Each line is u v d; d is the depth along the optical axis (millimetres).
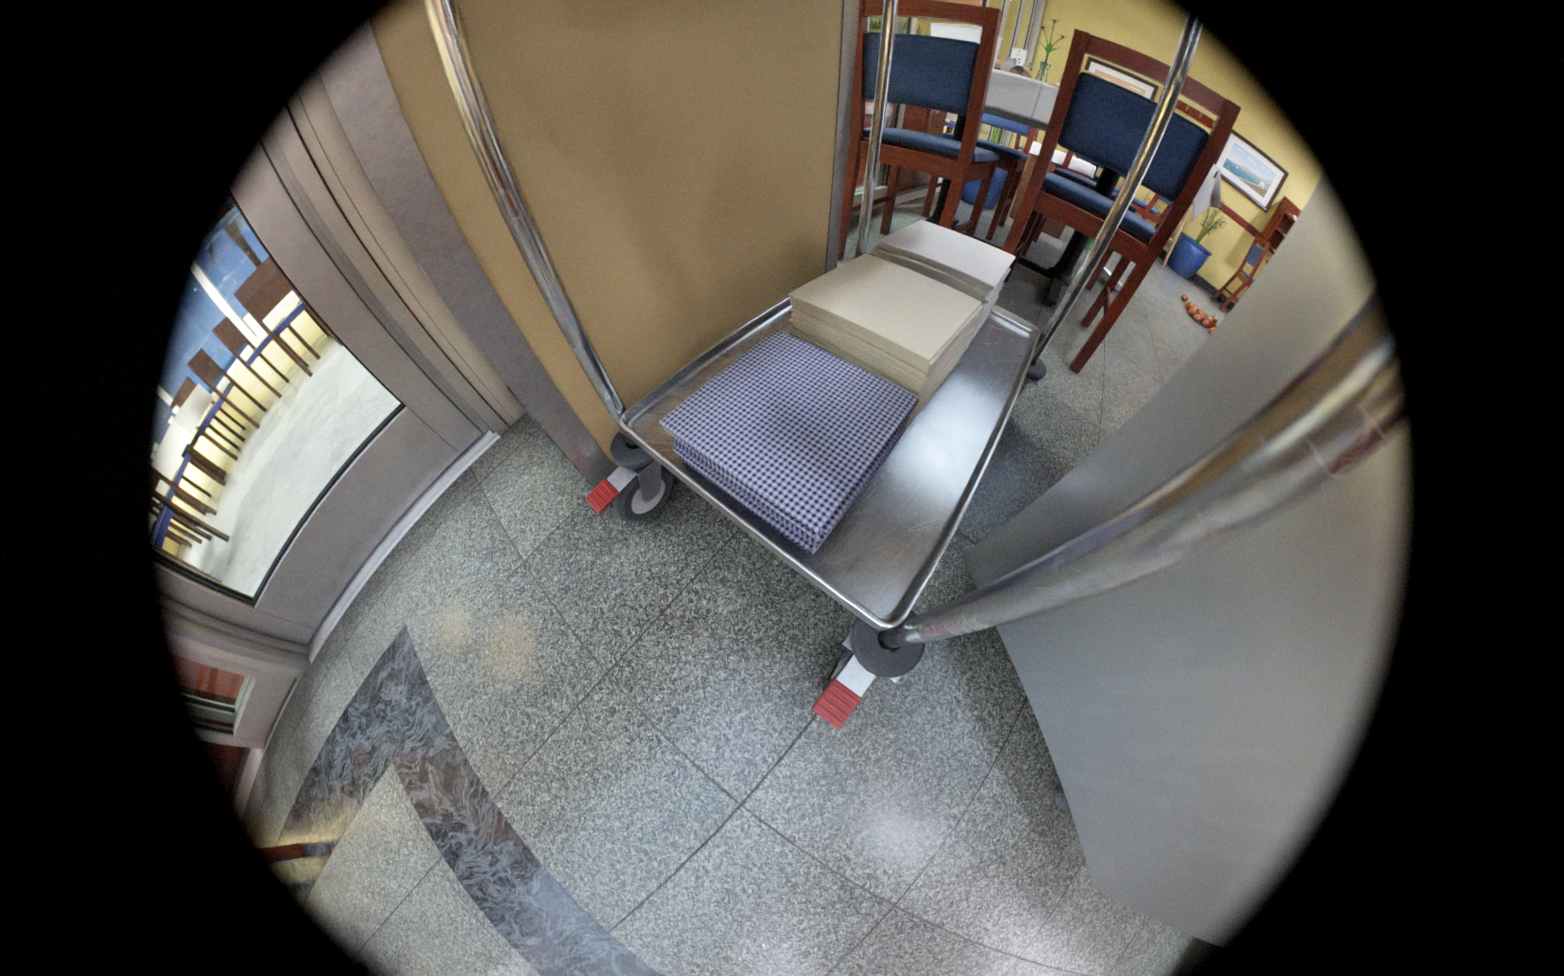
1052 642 318
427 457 619
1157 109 143
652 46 177
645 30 158
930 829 361
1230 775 96
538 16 92
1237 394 104
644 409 444
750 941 276
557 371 368
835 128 427
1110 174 661
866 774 411
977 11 285
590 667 486
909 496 377
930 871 325
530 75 133
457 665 465
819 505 284
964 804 375
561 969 205
